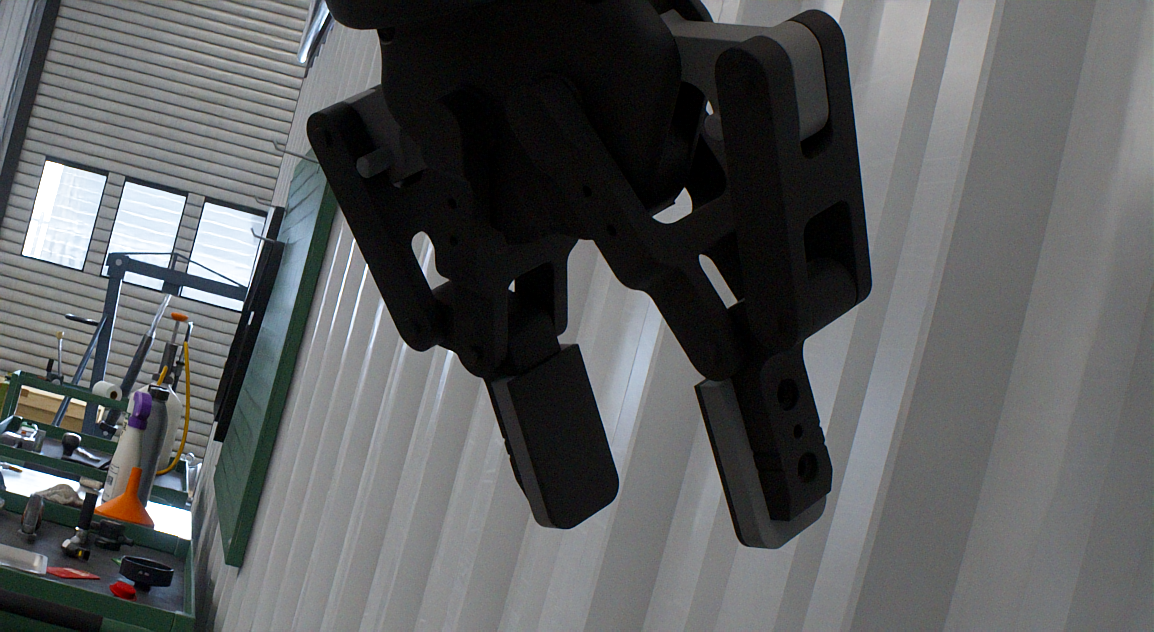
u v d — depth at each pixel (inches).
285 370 111.15
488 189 16.63
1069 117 17.28
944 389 17.61
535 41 15.58
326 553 69.68
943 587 17.38
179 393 522.95
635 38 14.76
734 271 15.80
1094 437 14.81
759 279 14.58
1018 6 17.64
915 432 17.70
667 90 14.85
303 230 122.55
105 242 523.62
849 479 18.73
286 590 80.19
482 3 14.99
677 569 26.94
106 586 124.59
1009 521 16.63
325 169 18.33
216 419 148.46
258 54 521.69
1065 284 16.68
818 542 21.17
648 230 15.20
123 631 108.11
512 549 38.22
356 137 18.03
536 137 15.51
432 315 18.02
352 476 69.54
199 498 215.58
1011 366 17.31
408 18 15.26
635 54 14.79
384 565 56.02
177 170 522.32
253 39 521.53
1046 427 16.36
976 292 17.56
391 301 18.30
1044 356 16.77
